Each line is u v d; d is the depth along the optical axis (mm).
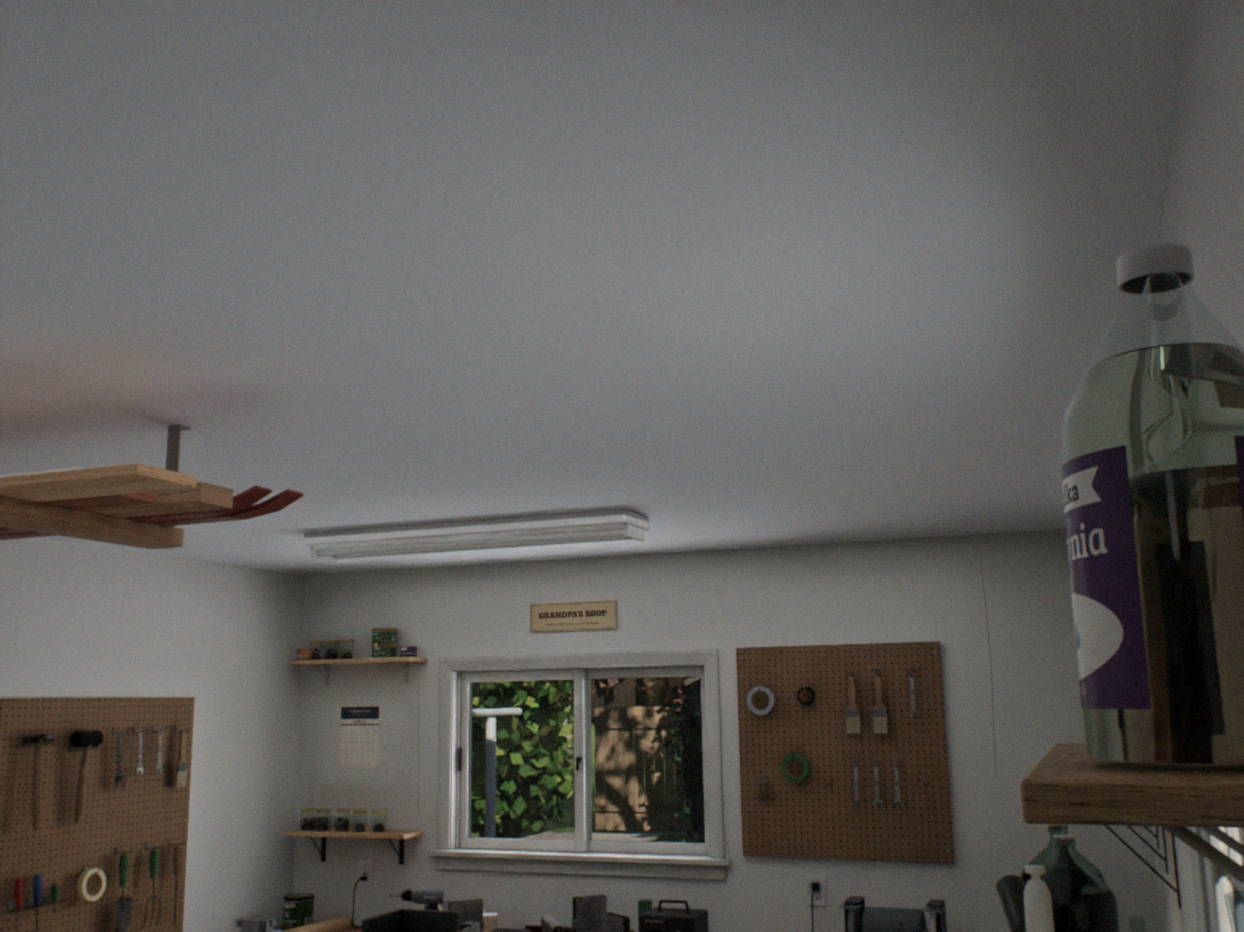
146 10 1063
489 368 2220
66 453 2897
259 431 2698
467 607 5356
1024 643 4496
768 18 1092
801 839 4639
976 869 4420
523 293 1816
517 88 1209
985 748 4481
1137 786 536
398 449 2913
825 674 4716
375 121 1273
